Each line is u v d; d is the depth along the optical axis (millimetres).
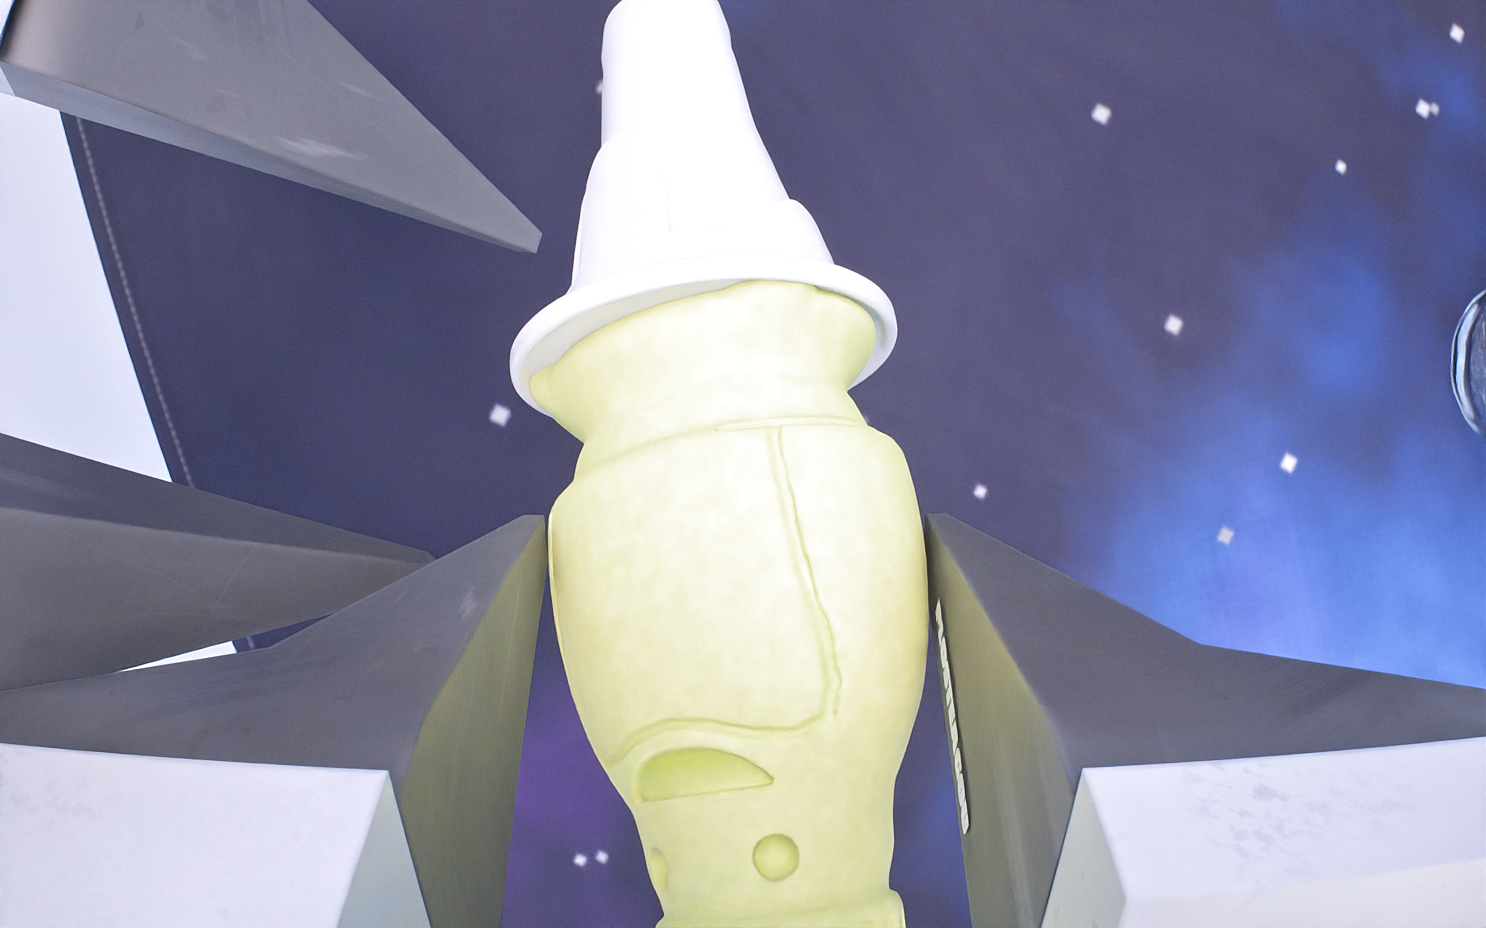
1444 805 64
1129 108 290
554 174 287
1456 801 64
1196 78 290
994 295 295
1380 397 302
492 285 290
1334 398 301
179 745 74
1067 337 297
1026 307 295
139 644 102
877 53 286
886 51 286
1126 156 292
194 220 284
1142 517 303
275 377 290
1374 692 78
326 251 287
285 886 60
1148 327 297
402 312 289
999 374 297
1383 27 290
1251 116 292
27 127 280
